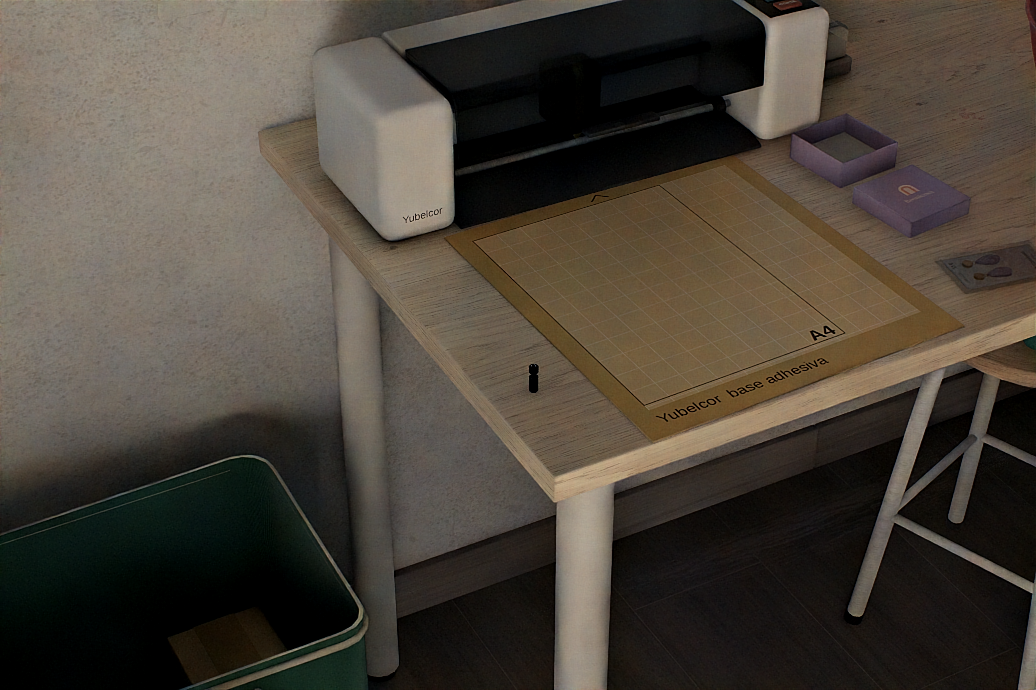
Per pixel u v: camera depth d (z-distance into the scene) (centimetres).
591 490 152.9
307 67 190.1
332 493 223.1
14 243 184.3
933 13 213.1
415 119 163.8
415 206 168.8
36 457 199.3
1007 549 249.7
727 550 249.6
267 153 188.4
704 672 230.7
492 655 233.2
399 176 166.1
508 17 179.7
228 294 200.3
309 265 203.5
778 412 151.9
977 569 246.3
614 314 161.3
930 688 228.2
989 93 196.5
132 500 191.8
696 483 253.2
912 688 228.3
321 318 208.2
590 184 178.6
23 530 186.8
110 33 177.4
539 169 180.3
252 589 206.4
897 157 184.8
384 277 166.5
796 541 251.1
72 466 202.3
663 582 244.4
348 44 174.3
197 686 168.5
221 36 183.4
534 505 241.5
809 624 237.7
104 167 184.7
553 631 236.7
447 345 157.7
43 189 182.7
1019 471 263.5
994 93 196.5
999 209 176.5
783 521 254.6
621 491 248.4
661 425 148.2
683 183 180.1
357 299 195.2
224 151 190.6
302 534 190.2
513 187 177.4
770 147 186.5
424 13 193.5
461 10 195.5
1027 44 206.4
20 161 179.9
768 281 165.6
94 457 203.1
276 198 196.8
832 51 197.2
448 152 167.5
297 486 219.8
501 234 172.2
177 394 204.1
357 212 175.9
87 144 182.5
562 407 150.5
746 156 184.9
